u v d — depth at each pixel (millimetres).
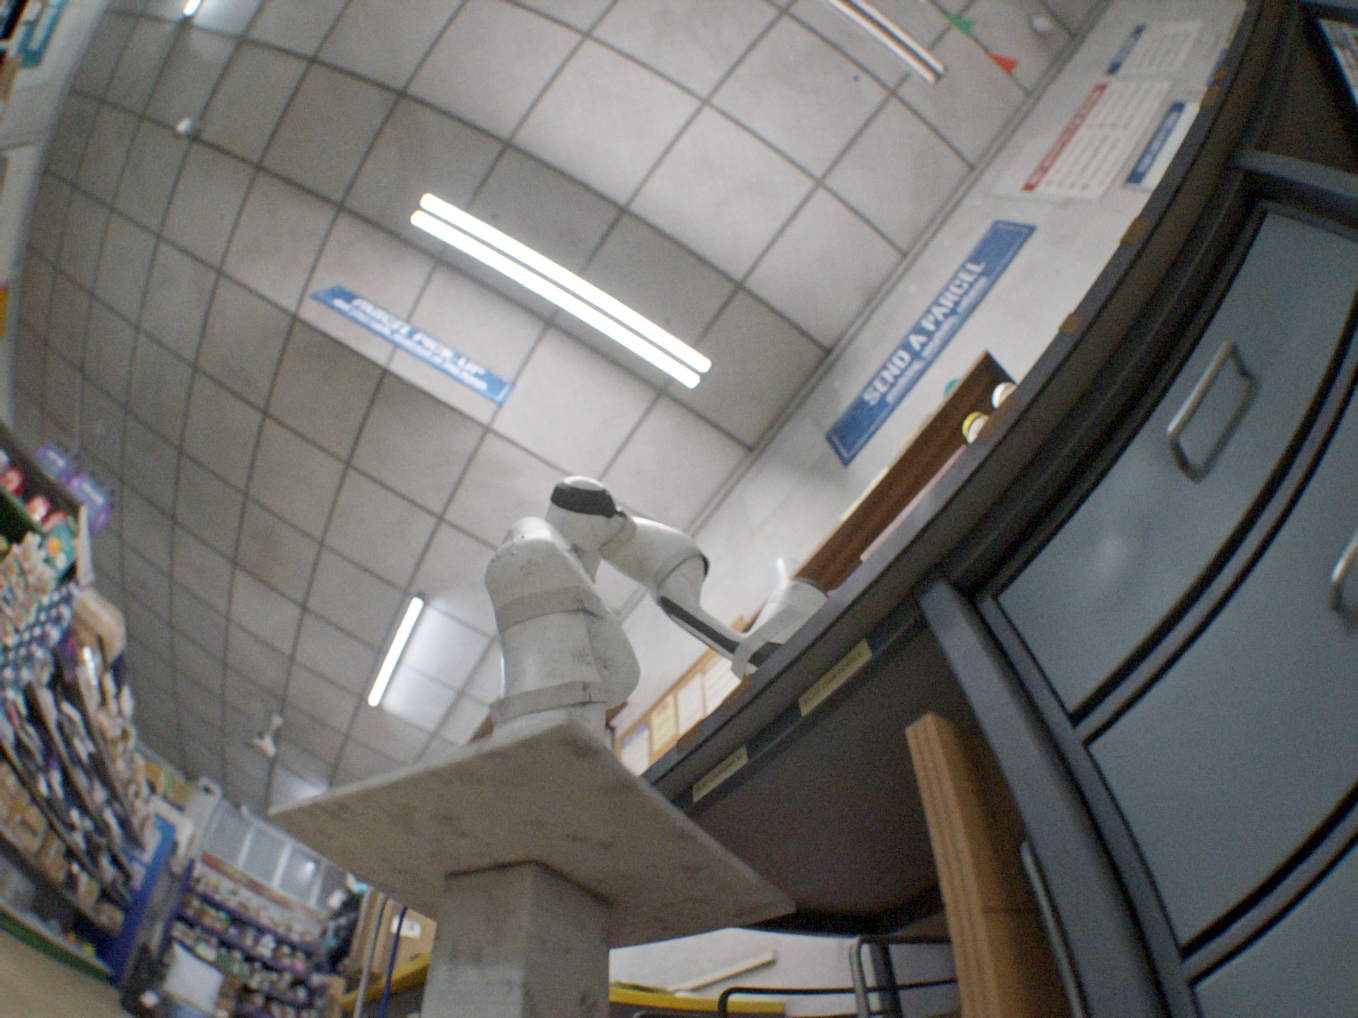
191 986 2096
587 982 328
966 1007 199
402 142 2003
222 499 2886
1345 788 94
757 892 405
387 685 3675
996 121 1945
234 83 1649
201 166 1859
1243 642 203
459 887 373
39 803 1365
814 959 1037
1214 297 286
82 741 1774
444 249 2289
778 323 2524
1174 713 231
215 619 3393
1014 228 1686
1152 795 218
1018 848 302
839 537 1409
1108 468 366
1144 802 221
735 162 2143
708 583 2606
